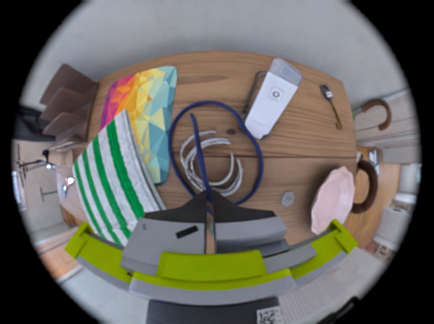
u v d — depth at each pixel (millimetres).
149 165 150
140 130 152
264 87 95
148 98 154
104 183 145
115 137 146
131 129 151
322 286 360
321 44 104
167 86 153
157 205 143
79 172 148
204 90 153
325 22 54
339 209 132
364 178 884
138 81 155
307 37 105
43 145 577
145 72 156
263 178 147
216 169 149
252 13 91
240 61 153
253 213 71
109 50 118
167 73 154
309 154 146
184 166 137
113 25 68
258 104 110
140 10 64
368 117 283
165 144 150
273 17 89
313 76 150
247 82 152
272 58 152
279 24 100
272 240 55
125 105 155
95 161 146
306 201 144
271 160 148
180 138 151
